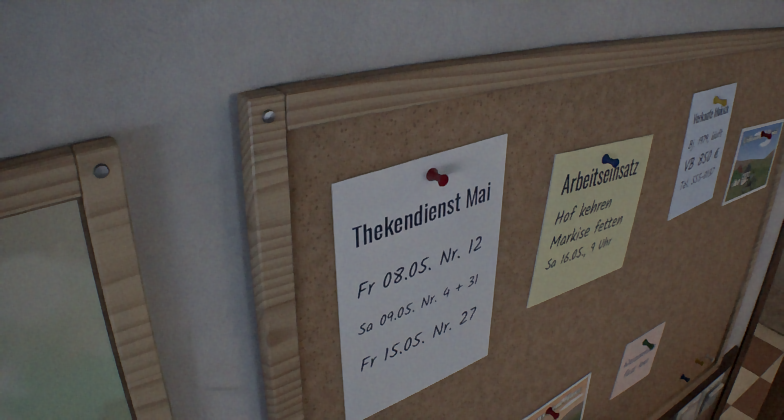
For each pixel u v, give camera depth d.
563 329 0.627
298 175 0.368
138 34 0.292
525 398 0.638
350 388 0.466
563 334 0.632
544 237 0.539
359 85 0.362
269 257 0.371
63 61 0.275
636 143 0.574
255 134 0.334
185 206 0.345
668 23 0.558
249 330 0.405
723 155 0.712
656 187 0.634
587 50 0.472
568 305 0.614
